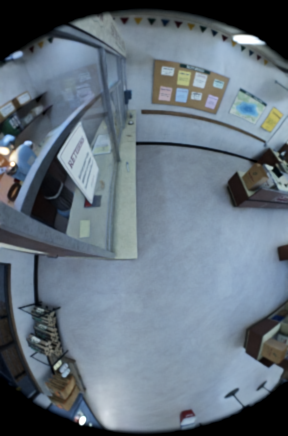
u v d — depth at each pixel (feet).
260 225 6.340
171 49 1.797
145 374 3.066
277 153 6.046
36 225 0.510
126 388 2.449
